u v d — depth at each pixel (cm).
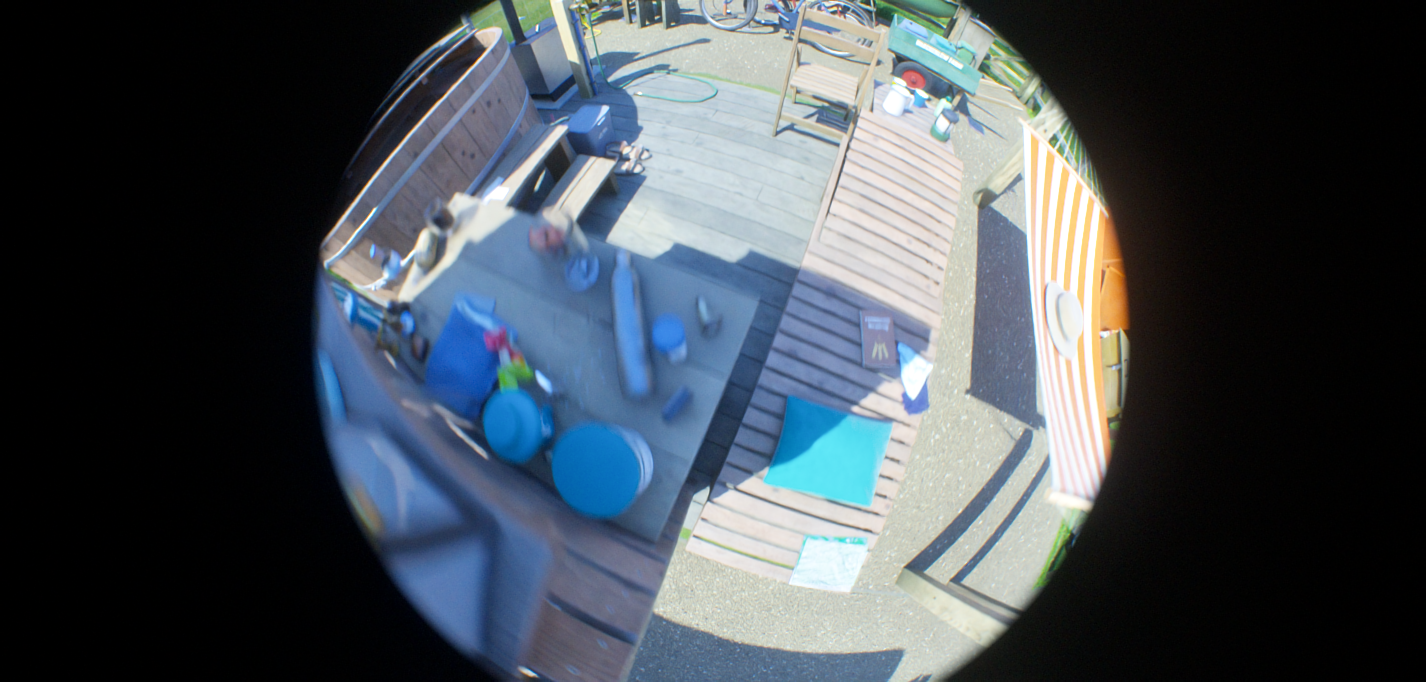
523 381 49.1
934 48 150.9
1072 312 70.7
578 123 150.4
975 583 108.5
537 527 13.0
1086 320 78.3
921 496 126.4
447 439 38.7
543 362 53.0
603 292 56.4
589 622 21.0
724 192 166.2
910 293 117.9
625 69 203.9
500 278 57.3
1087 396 67.6
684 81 196.2
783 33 227.9
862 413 105.9
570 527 38.0
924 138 127.3
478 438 48.2
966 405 137.7
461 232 60.7
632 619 23.4
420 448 12.7
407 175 77.6
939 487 127.1
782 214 162.9
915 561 116.9
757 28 229.9
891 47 174.0
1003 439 132.0
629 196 165.5
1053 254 86.4
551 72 168.0
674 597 114.7
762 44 217.8
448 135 86.4
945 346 146.0
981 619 52.2
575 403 51.3
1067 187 76.4
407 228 94.3
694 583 117.0
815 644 105.9
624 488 36.6
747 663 103.2
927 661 93.6
